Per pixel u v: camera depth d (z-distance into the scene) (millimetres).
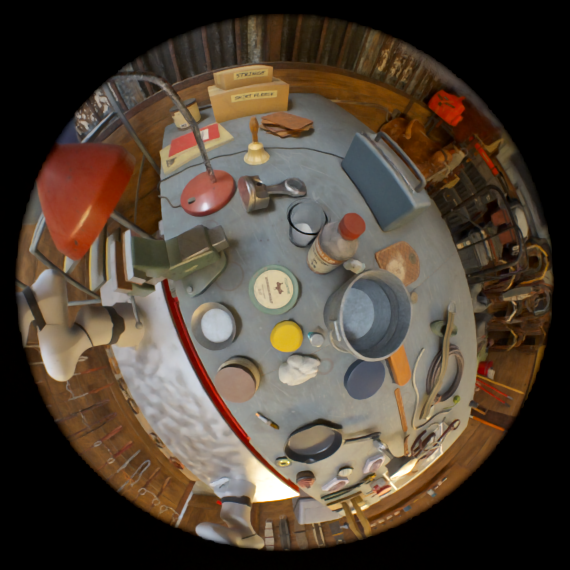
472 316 401
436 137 1055
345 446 306
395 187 292
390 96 572
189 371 407
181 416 372
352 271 390
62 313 113
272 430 312
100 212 71
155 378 389
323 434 311
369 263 396
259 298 325
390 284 276
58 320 96
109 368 650
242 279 371
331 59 321
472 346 379
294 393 334
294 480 270
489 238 813
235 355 342
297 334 327
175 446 334
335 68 376
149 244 242
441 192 1451
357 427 320
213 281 360
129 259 197
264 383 335
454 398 329
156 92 251
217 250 338
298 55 298
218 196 375
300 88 556
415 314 383
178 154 408
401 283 248
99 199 64
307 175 431
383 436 313
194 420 375
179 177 411
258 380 306
